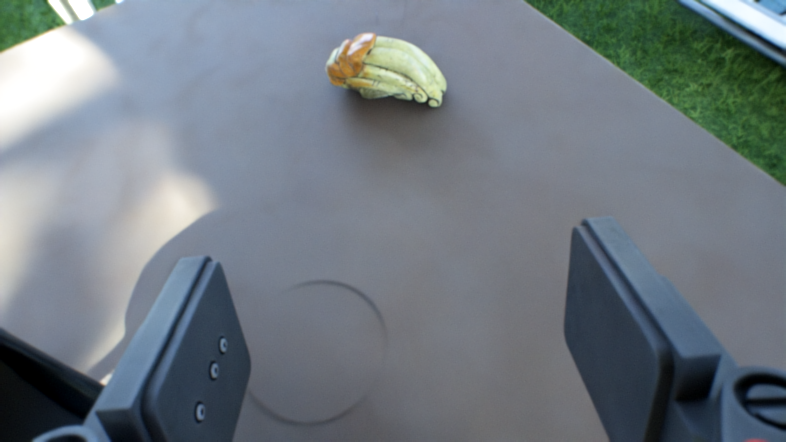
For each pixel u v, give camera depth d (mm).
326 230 240
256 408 200
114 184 267
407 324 213
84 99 303
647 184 237
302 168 261
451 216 238
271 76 299
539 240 227
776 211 224
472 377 199
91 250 246
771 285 207
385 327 213
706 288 209
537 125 261
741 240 218
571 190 239
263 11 331
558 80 276
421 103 277
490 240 229
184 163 270
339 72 270
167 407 78
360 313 217
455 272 223
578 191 239
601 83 272
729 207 227
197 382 89
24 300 235
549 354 201
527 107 268
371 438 191
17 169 279
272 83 295
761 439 61
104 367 215
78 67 319
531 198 239
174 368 81
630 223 227
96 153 279
